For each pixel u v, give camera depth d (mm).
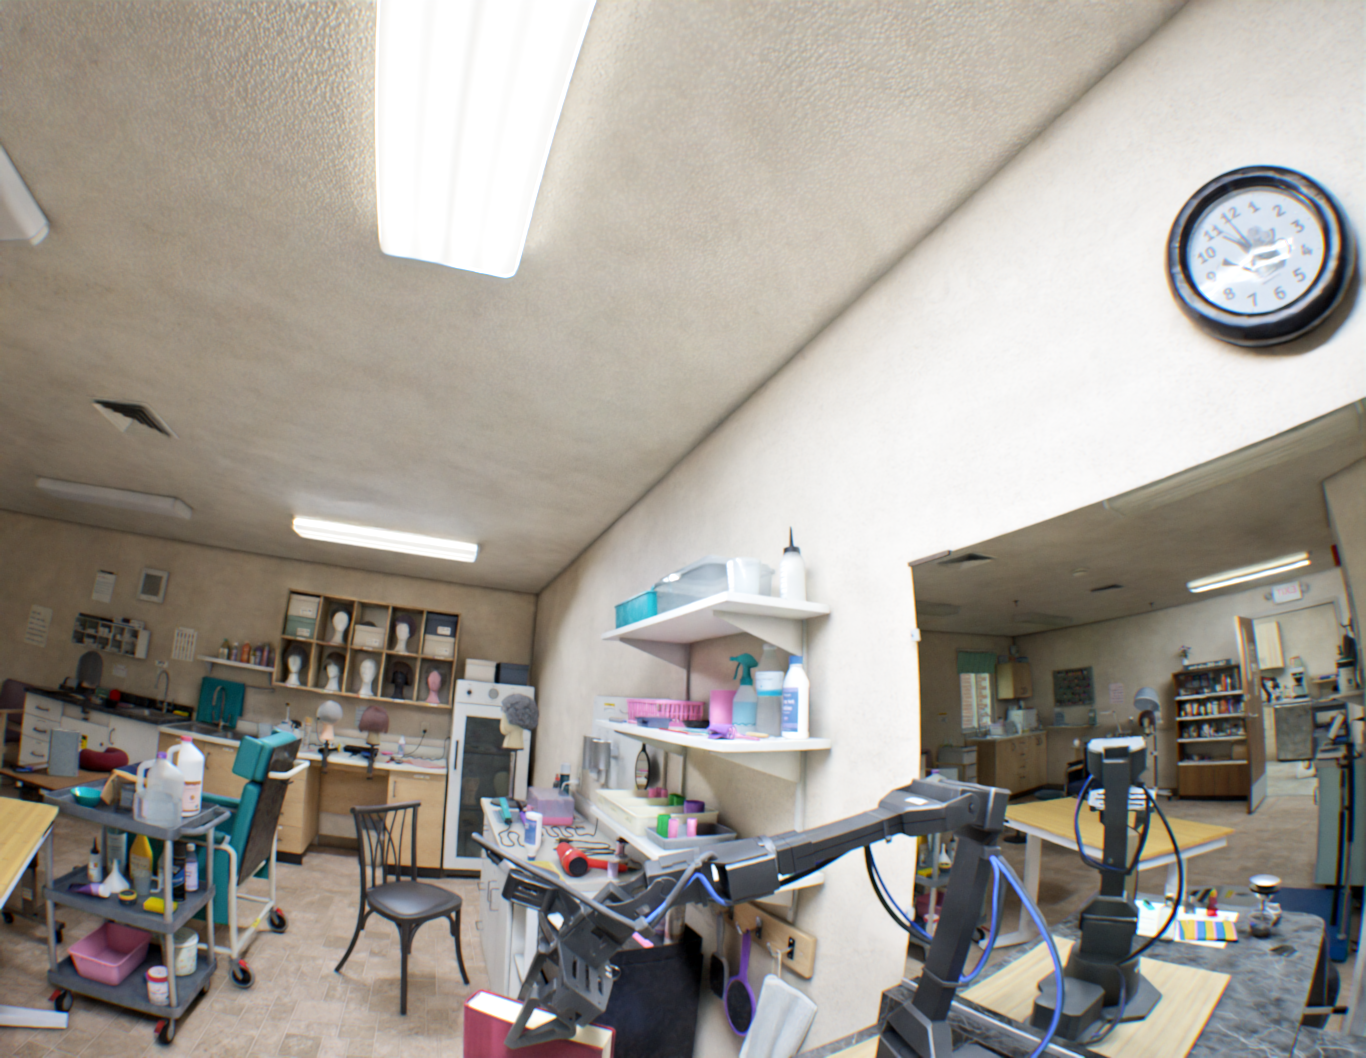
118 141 573
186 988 1168
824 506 1090
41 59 356
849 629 960
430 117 617
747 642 1313
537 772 3605
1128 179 409
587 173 796
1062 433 560
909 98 559
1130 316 446
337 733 3742
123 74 453
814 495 1129
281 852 2932
